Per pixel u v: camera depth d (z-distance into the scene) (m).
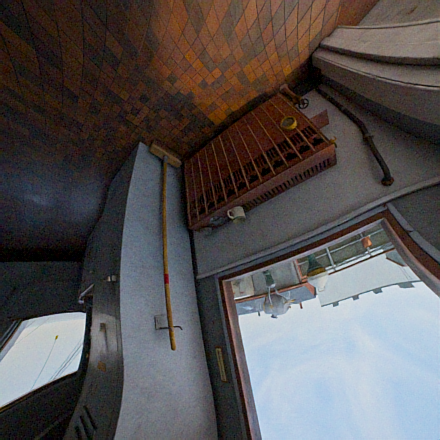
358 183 0.586
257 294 3.077
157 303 0.749
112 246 0.828
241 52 0.706
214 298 0.917
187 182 1.134
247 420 0.585
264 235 0.824
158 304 0.751
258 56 0.730
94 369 0.671
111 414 0.458
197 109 0.995
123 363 0.495
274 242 0.781
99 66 0.660
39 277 2.200
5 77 0.682
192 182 1.095
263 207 0.869
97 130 0.924
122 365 0.495
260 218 0.864
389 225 0.486
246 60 0.742
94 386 0.615
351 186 0.605
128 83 0.737
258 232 0.850
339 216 0.617
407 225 0.446
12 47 0.626
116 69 0.677
